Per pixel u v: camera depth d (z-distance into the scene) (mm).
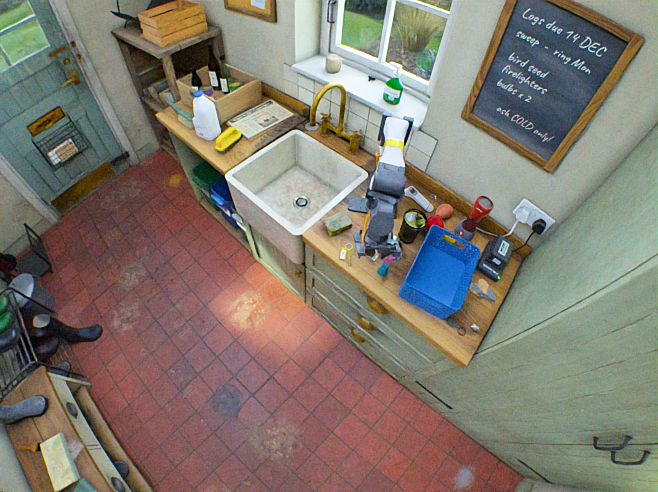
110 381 1535
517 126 825
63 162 1874
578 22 517
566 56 592
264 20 1268
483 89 831
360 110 1265
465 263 1073
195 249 2090
